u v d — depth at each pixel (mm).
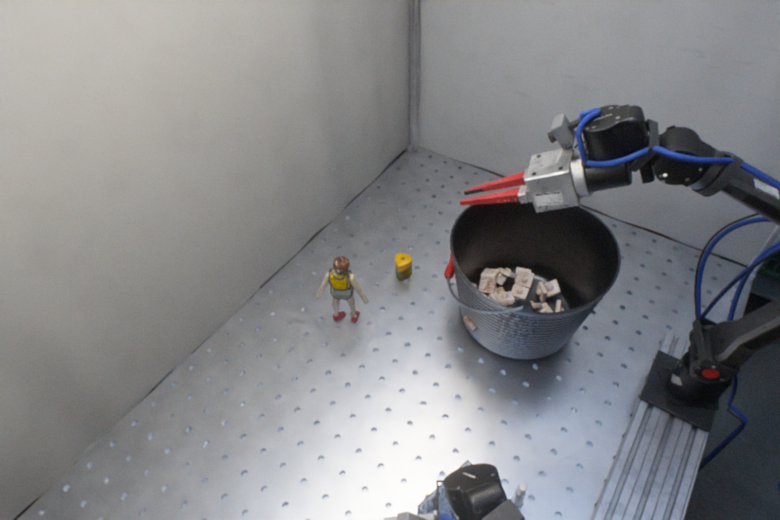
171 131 894
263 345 1181
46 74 695
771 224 1199
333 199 1403
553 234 1201
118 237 892
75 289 865
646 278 1278
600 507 896
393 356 1152
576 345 1172
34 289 803
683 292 1246
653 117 1192
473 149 1549
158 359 1099
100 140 794
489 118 1451
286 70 1072
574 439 1017
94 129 779
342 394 1095
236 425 1056
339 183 1401
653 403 1013
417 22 1359
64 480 993
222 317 1210
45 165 745
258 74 1009
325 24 1112
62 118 735
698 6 1010
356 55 1241
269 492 968
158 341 1077
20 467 912
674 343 1115
